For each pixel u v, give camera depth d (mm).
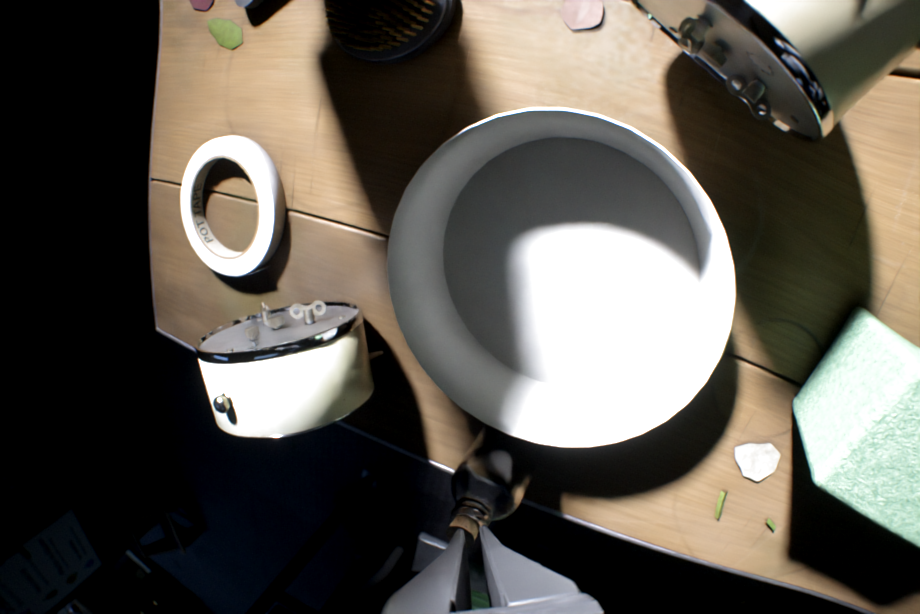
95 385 2584
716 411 262
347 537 2018
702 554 307
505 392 286
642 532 318
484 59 228
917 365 138
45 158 1899
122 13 1317
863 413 158
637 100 209
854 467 163
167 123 326
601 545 1508
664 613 1401
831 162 177
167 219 369
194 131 318
